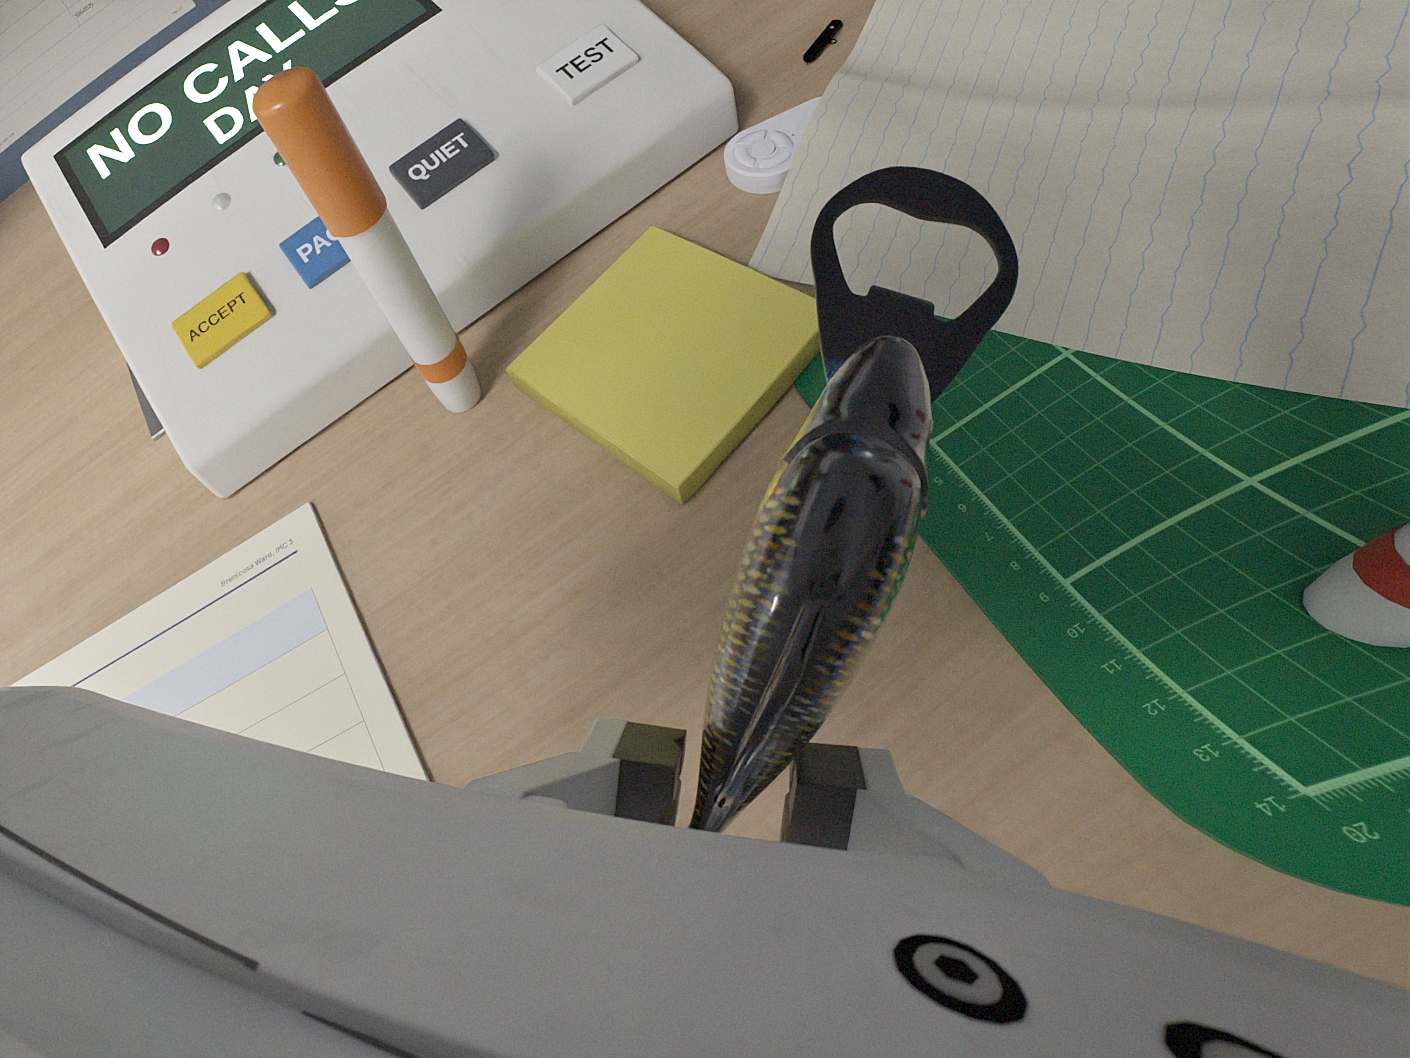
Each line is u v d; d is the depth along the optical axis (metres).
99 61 0.570
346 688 0.240
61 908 0.066
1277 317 0.170
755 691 0.096
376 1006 0.053
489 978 0.055
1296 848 0.125
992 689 0.161
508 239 0.286
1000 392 0.195
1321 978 0.050
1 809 0.079
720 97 0.282
